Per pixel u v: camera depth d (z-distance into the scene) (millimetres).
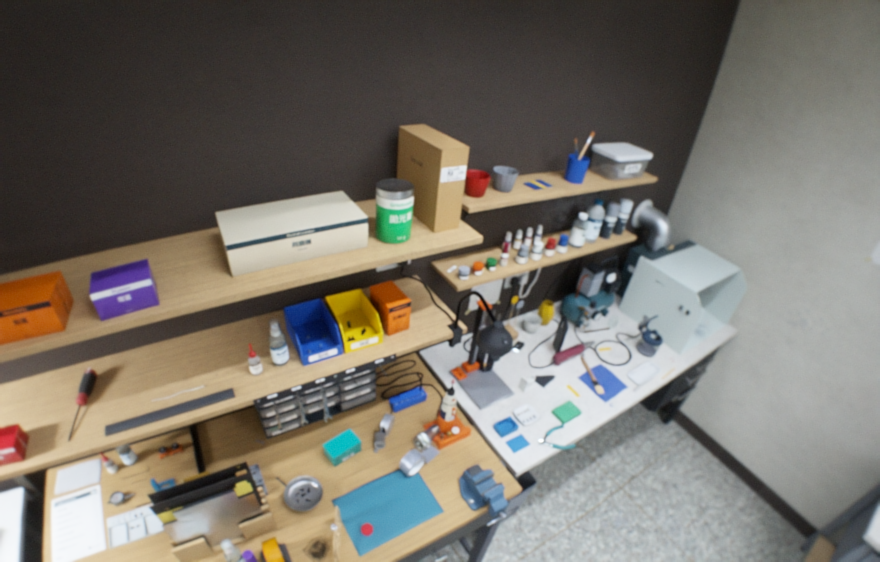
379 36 925
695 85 1655
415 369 1554
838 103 1319
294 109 923
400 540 1038
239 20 758
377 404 1405
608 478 2047
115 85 701
